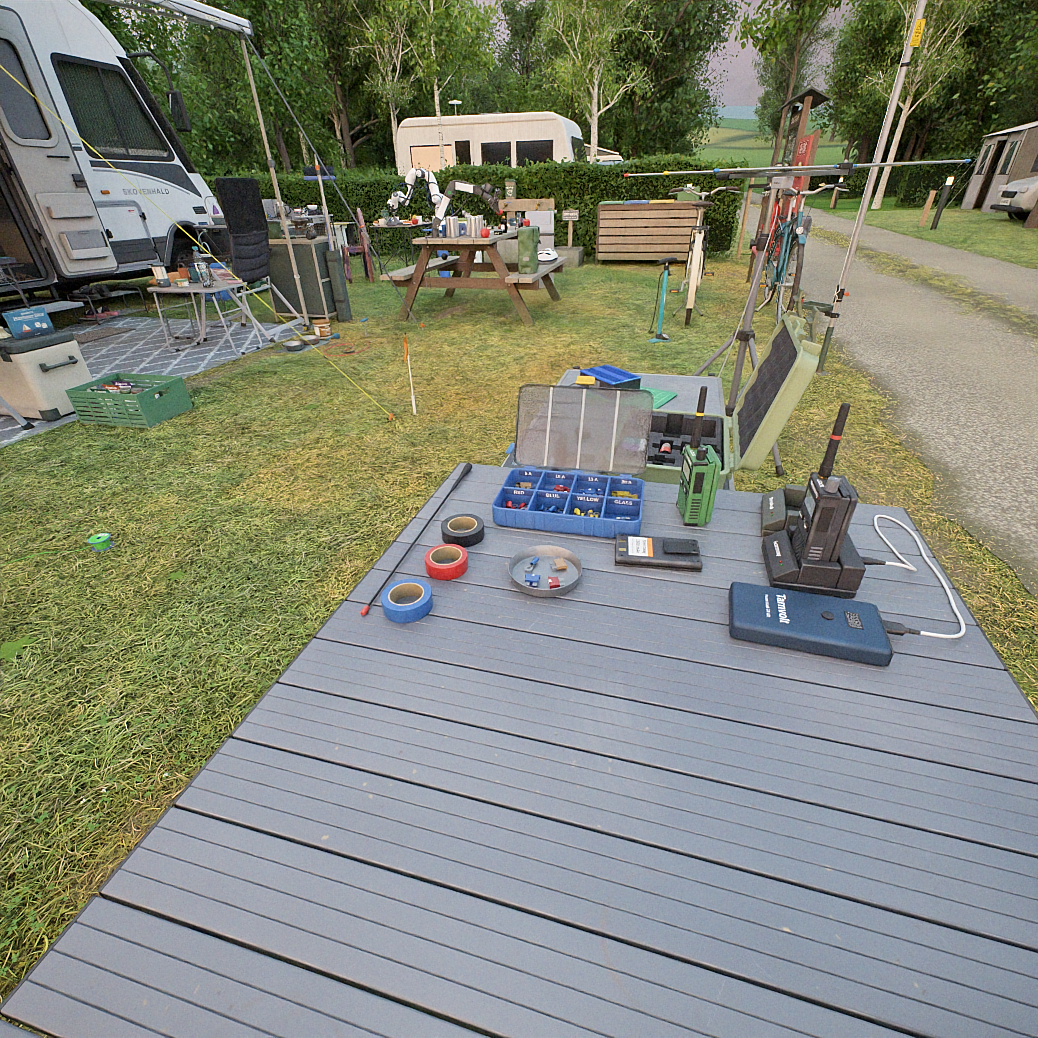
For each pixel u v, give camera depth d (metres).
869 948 0.348
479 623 0.611
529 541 0.746
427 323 5.178
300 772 0.459
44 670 1.537
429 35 8.178
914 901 0.370
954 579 1.787
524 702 0.514
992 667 0.542
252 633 1.641
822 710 0.500
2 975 0.946
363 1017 0.324
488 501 0.843
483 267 6.079
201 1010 0.329
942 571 0.671
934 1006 0.325
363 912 0.370
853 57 24.884
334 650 0.578
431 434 2.929
